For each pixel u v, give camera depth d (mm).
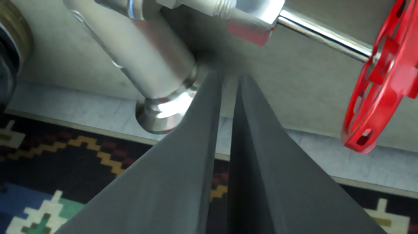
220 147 331
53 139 355
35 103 375
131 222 78
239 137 119
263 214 89
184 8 276
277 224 82
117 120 355
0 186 339
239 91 128
